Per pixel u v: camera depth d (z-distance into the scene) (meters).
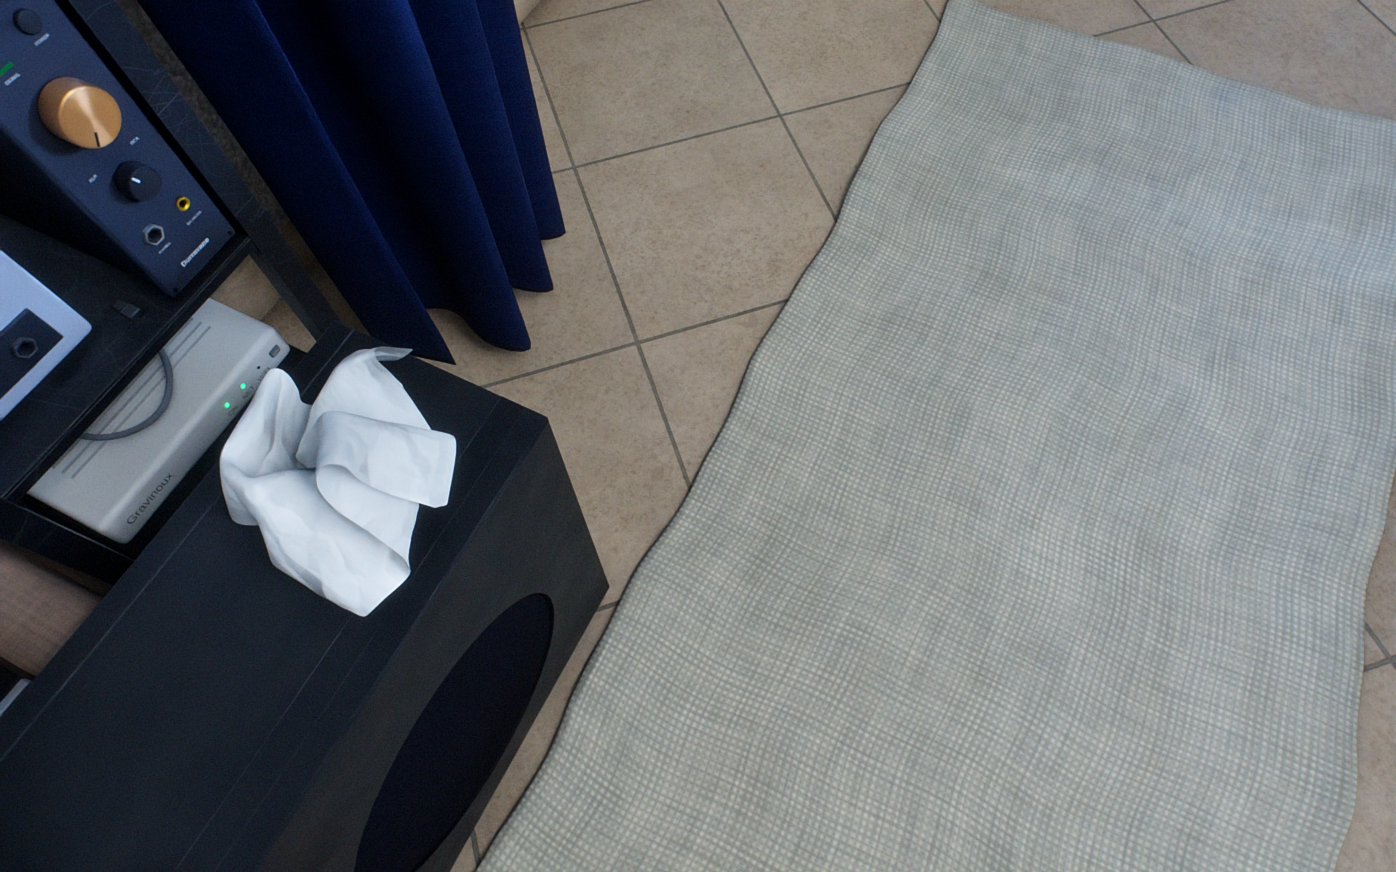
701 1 1.295
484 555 0.513
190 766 0.430
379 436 0.449
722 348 1.008
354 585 0.452
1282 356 0.984
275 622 0.463
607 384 0.988
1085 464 0.927
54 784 0.427
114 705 0.444
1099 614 0.852
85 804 0.423
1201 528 0.892
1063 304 1.024
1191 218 1.082
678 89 1.208
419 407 0.523
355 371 0.490
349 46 0.614
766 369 0.985
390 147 0.721
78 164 0.445
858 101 1.192
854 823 0.768
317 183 0.702
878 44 1.245
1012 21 1.252
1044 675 0.824
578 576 0.734
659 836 0.766
